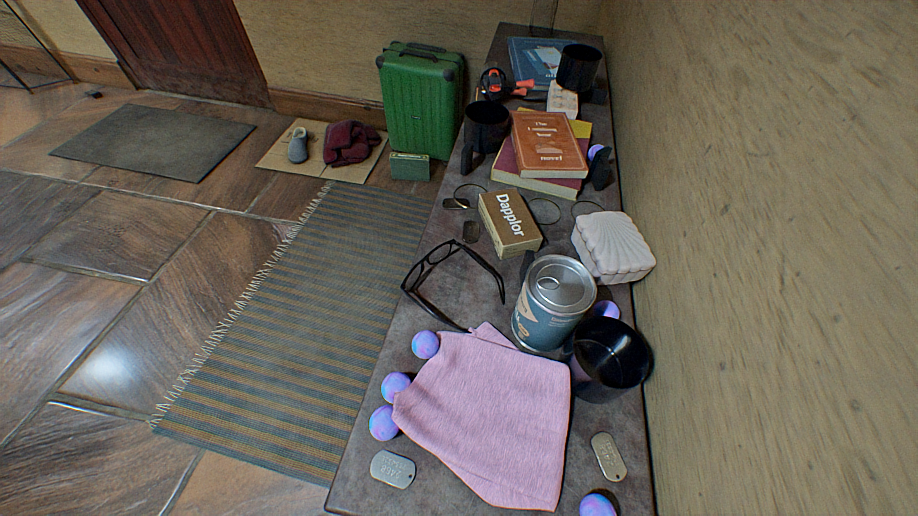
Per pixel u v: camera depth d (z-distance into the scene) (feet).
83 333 4.101
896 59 0.769
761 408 0.950
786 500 0.832
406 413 1.255
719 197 1.310
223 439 3.514
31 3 6.164
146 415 3.632
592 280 1.340
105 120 6.497
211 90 6.930
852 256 0.784
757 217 1.097
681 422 1.286
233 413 3.664
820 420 0.787
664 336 1.515
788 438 0.856
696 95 1.629
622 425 1.381
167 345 4.073
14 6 6.272
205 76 6.699
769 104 1.137
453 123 5.592
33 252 4.728
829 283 0.826
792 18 1.106
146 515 3.142
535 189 2.182
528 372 1.426
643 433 1.369
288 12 5.470
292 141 6.070
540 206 2.103
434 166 6.312
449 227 1.958
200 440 3.486
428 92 5.160
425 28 5.281
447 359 1.437
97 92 6.911
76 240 4.889
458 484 1.231
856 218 0.791
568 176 2.122
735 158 1.259
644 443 1.348
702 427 1.169
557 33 3.705
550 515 1.193
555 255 1.401
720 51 1.492
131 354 3.986
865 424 0.698
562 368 1.359
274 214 5.395
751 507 0.923
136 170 5.754
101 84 7.232
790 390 0.874
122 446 3.449
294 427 3.617
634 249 1.716
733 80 1.360
